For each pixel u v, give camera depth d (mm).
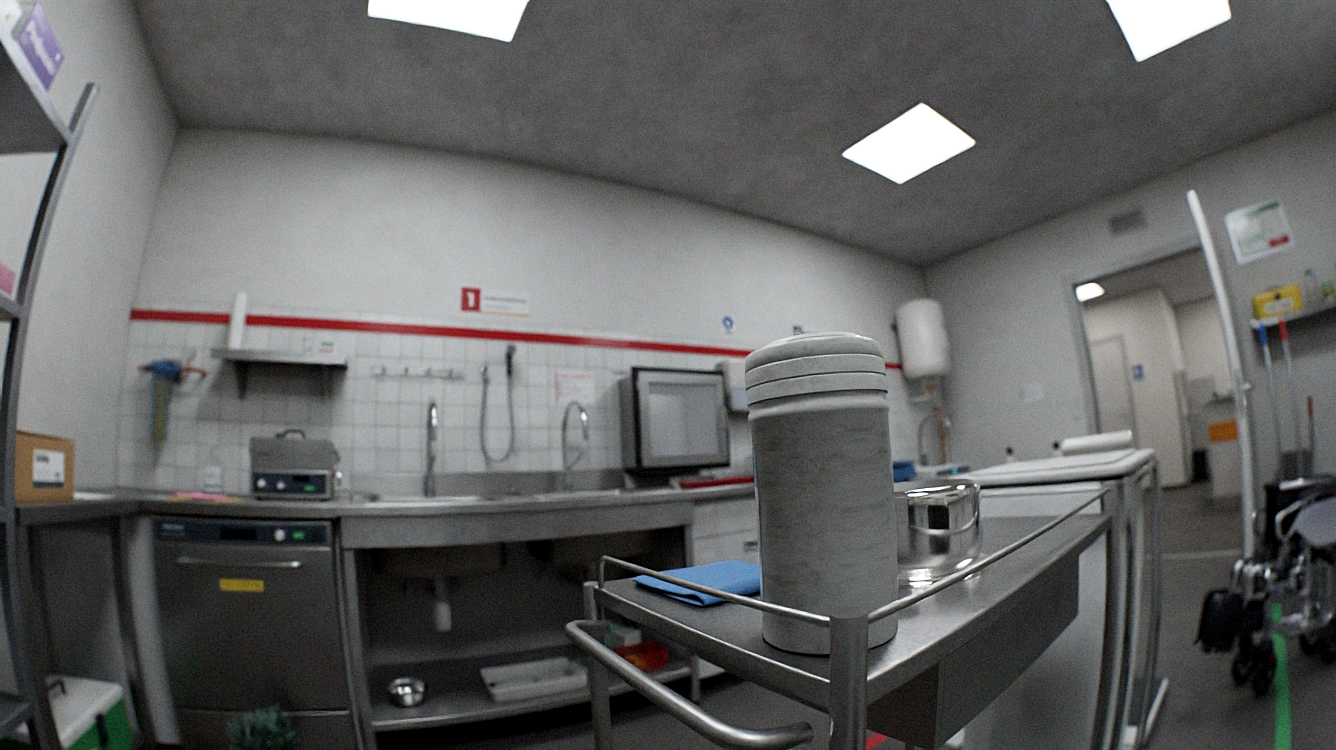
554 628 2239
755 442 407
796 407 370
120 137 1222
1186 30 1208
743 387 2855
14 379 509
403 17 1516
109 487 1353
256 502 1332
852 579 339
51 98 749
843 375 363
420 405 2144
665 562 2182
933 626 354
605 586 624
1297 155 1422
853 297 3724
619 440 2587
